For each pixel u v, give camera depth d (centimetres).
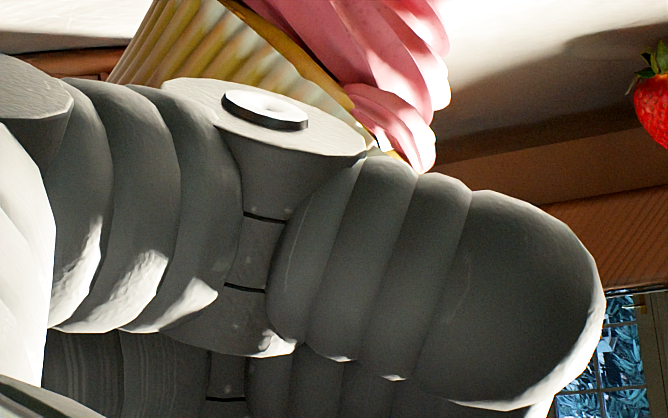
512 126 64.3
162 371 8.9
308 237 7.5
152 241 7.1
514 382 7.4
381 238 7.5
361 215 7.5
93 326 7.4
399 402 9.0
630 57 49.2
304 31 24.9
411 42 25.4
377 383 9.0
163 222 7.2
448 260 7.4
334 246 7.5
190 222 7.3
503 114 60.0
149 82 25.6
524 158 74.9
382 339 7.5
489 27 41.3
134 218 7.1
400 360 7.6
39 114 6.7
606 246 56.8
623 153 71.6
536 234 7.5
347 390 9.1
